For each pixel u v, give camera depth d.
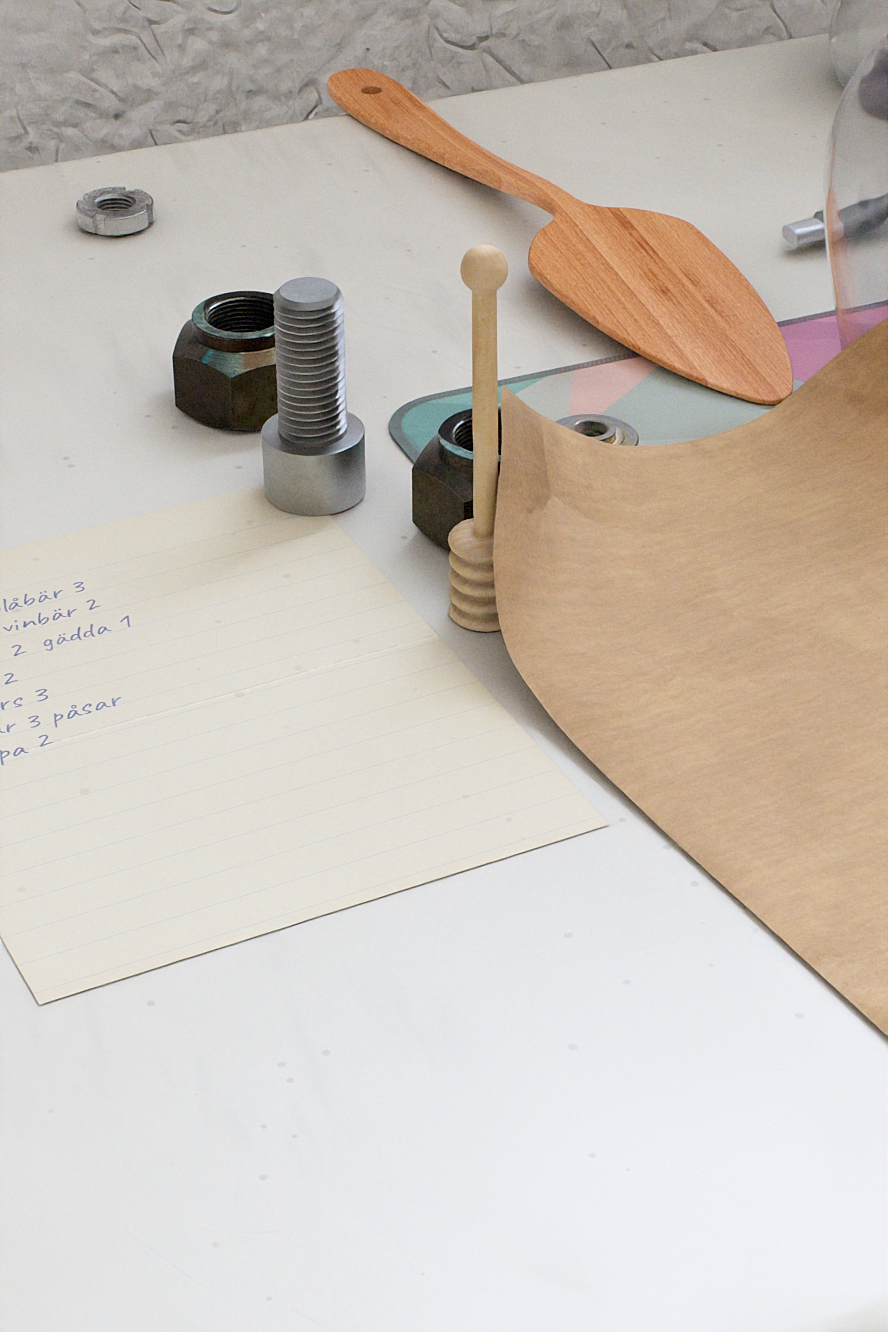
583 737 0.708
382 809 0.689
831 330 0.900
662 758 0.702
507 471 0.738
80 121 1.128
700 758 0.703
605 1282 0.559
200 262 0.947
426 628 0.757
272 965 0.641
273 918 0.654
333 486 0.802
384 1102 0.603
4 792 0.696
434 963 0.641
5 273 0.941
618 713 0.718
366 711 0.725
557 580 0.753
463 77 1.186
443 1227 0.572
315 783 0.699
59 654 0.748
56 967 0.640
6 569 0.784
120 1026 0.624
